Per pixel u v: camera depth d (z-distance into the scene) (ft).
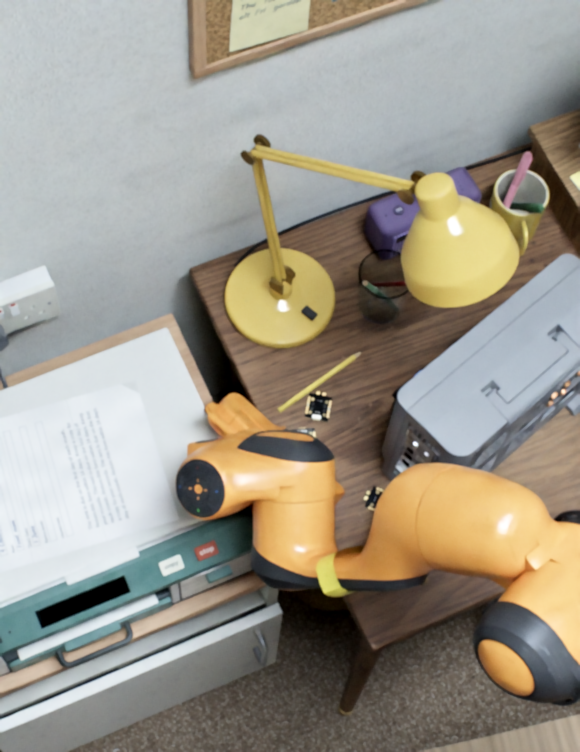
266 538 5.320
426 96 6.428
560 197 6.764
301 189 6.698
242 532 6.120
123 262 6.573
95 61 5.153
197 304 7.297
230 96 5.744
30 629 5.926
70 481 6.100
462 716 8.308
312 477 5.264
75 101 5.316
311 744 8.201
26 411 6.221
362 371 6.511
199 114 5.763
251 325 6.513
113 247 6.411
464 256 5.061
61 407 6.237
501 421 5.627
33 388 6.268
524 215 6.530
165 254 6.682
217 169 6.207
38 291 6.226
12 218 5.835
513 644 4.286
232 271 6.690
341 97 6.121
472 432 5.595
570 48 6.602
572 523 4.595
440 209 5.002
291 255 6.673
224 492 5.227
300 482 5.252
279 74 5.756
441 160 7.055
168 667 7.156
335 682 8.357
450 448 5.562
